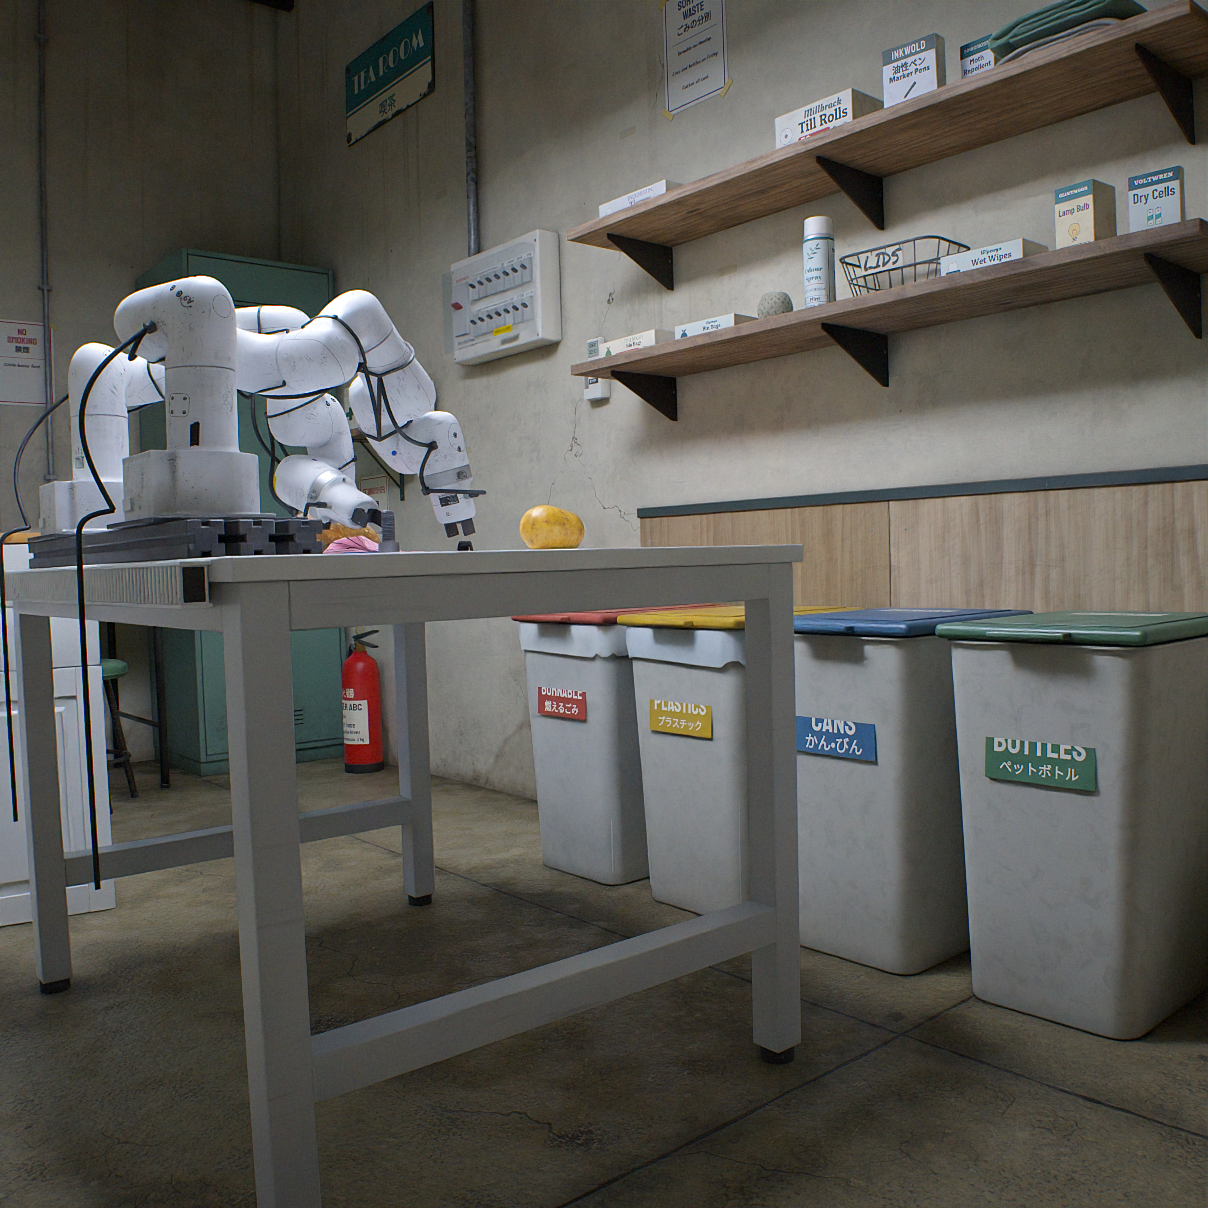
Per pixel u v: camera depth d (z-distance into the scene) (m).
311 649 3.968
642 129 2.747
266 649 1.016
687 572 1.357
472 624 3.440
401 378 1.519
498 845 2.717
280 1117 1.027
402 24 3.592
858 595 2.309
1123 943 1.493
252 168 4.302
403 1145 1.300
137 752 4.049
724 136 2.538
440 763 3.626
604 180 2.866
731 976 1.816
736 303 2.538
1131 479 1.853
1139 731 1.461
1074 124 1.902
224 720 3.760
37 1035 1.624
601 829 2.345
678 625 2.059
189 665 3.742
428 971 1.876
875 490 2.257
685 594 1.355
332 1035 1.098
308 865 2.571
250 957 1.028
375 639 3.921
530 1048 1.564
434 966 1.899
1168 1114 1.300
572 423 3.016
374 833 2.870
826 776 1.866
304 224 4.210
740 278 2.524
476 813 3.074
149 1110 1.391
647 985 1.324
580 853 2.407
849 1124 1.320
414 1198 1.186
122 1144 1.305
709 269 2.597
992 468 2.066
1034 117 1.900
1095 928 1.518
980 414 2.079
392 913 2.199
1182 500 1.794
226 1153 1.284
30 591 1.502
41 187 3.779
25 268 3.769
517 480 3.222
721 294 2.572
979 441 2.083
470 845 2.724
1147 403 1.836
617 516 2.892
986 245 2.049
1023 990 1.612
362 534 1.836
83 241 3.894
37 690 1.776
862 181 2.170
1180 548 1.800
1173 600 1.813
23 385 3.773
